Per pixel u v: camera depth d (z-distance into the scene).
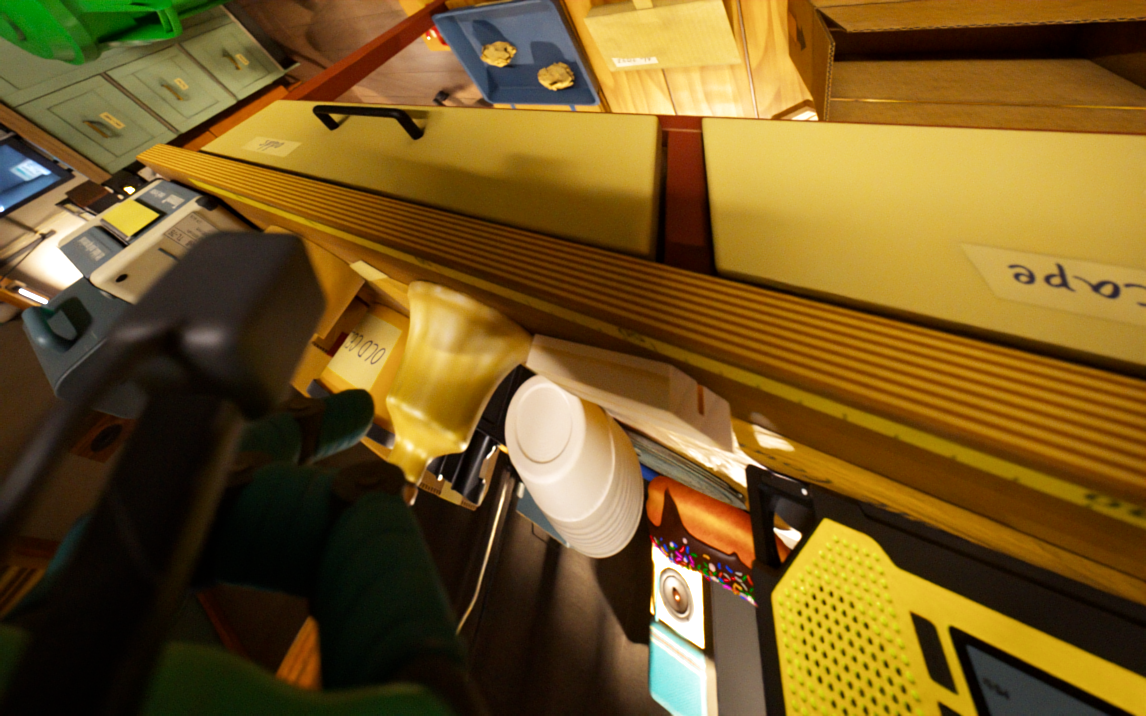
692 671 0.998
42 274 1.430
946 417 0.087
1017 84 0.416
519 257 0.158
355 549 0.068
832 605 0.132
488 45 0.840
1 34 0.834
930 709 0.109
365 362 0.319
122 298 0.278
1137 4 0.272
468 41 0.853
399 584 0.060
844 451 0.120
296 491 0.082
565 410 0.211
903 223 0.136
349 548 0.068
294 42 1.779
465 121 0.292
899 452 0.103
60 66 1.200
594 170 0.204
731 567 0.256
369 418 0.124
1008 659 0.107
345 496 0.079
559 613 1.209
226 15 1.634
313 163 0.301
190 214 0.316
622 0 0.639
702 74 0.671
